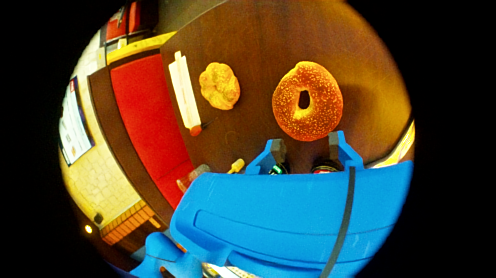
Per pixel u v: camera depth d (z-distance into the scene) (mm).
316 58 129
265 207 77
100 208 1565
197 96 321
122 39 1094
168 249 328
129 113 559
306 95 165
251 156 299
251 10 136
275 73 177
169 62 332
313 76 127
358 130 132
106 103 457
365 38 67
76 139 1077
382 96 88
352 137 143
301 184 75
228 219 85
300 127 163
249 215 78
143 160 688
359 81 105
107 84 429
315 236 50
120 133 564
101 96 420
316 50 123
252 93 221
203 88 248
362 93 109
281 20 125
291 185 79
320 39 111
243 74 212
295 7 100
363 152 136
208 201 104
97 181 1562
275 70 175
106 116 475
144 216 2209
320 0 72
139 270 209
